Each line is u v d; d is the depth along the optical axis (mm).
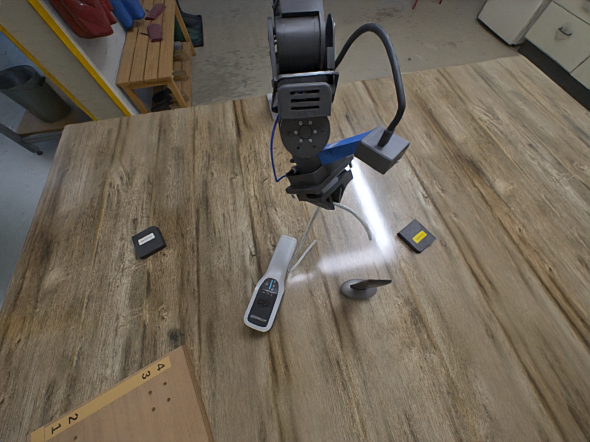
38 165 1658
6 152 1720
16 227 1435
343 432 422
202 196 659
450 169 688
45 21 973
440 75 893
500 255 566
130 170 706
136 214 635
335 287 538
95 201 657
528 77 878
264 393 449
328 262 565
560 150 714
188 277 554
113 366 474
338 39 2352
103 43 1340
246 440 419
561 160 696
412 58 2181
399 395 445
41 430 413
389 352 477
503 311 509
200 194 662
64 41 1049
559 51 1865
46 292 544
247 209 637
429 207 630
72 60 1134
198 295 535
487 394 444
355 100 836
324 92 215
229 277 553
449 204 634
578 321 498
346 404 440
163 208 643
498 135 746
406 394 445
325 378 459
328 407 438
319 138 243
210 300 529
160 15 1717
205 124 792
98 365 475
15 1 925
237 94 1984
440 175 678
